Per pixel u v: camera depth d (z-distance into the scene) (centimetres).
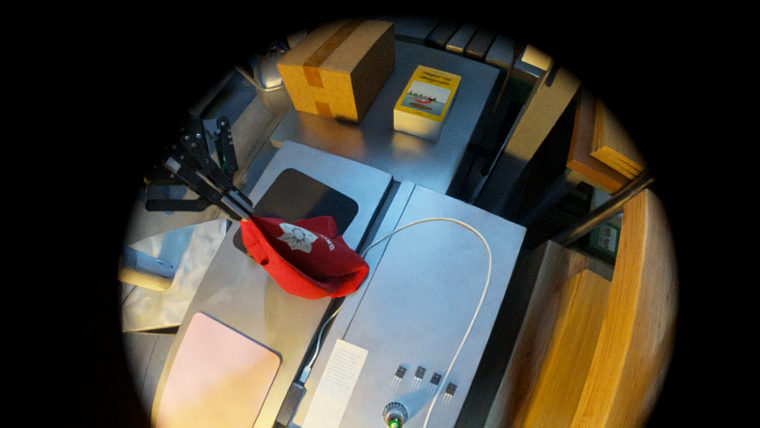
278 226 30.9
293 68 53.0
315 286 39.8
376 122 67.1
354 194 51.9
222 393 44.3
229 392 44.4
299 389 44.9
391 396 44.6
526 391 63.3
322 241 38.4
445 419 43.8
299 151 54.2
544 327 66.3
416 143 65.7
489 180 82.7
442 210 51.1
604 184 57.6
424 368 45.1
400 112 59.9
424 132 63.7
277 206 51.3
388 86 69.9
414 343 46.3
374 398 44.5
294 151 54.2
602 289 60.8
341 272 44.1
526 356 65.0
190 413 43.5
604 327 38.3
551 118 52.3
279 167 53.4
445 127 66.7
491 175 80.1
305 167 53.3
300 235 34.5
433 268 48.9
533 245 108.8
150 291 64.1
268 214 51.0
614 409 30.3
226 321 47.2
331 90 57.4
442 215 50.9
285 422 43.8
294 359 45.9
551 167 109.3
